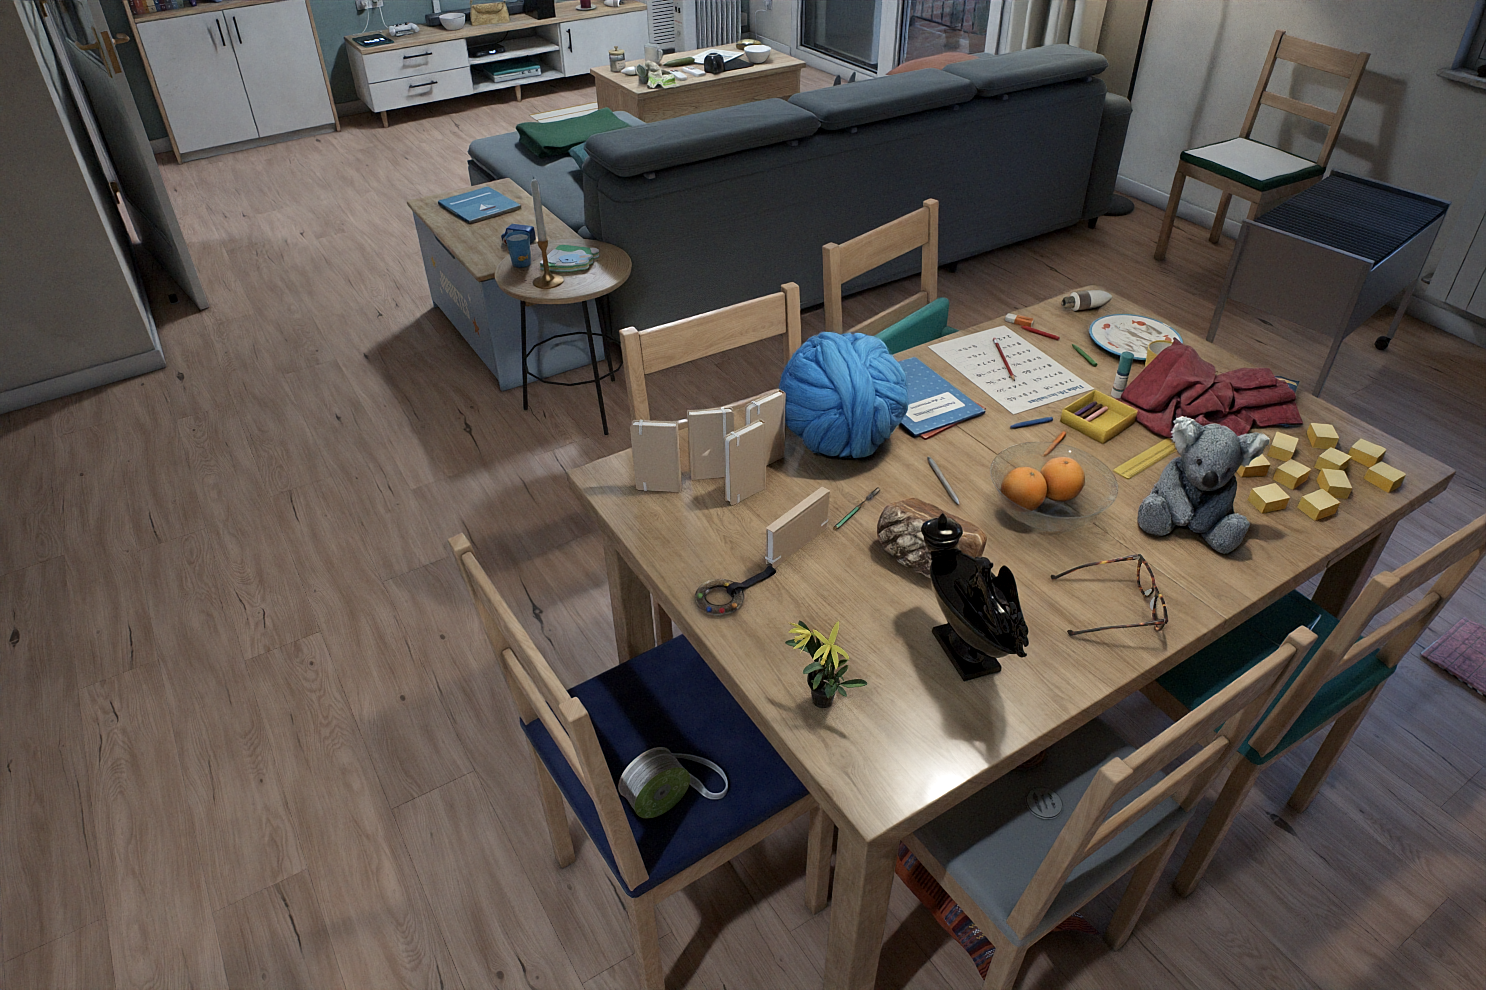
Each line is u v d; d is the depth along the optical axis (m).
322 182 4.983
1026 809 1.536
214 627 2.513
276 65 5.251
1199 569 1.566
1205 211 4.412
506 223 3.426
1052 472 1.633
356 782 2.141
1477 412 3.247
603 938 1.862
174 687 2.354
